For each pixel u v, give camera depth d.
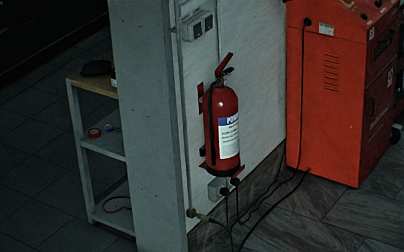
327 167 4.030
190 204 3.406
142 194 3.462
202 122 3.367
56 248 3.734
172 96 3.098
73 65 5.373
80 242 3.767
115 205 3.892
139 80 3.128
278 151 4.088
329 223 3.804
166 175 3.310
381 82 3.871
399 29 3.965
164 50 2.974
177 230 3.445
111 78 3.334
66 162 4.362
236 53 3.459
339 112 3.822
